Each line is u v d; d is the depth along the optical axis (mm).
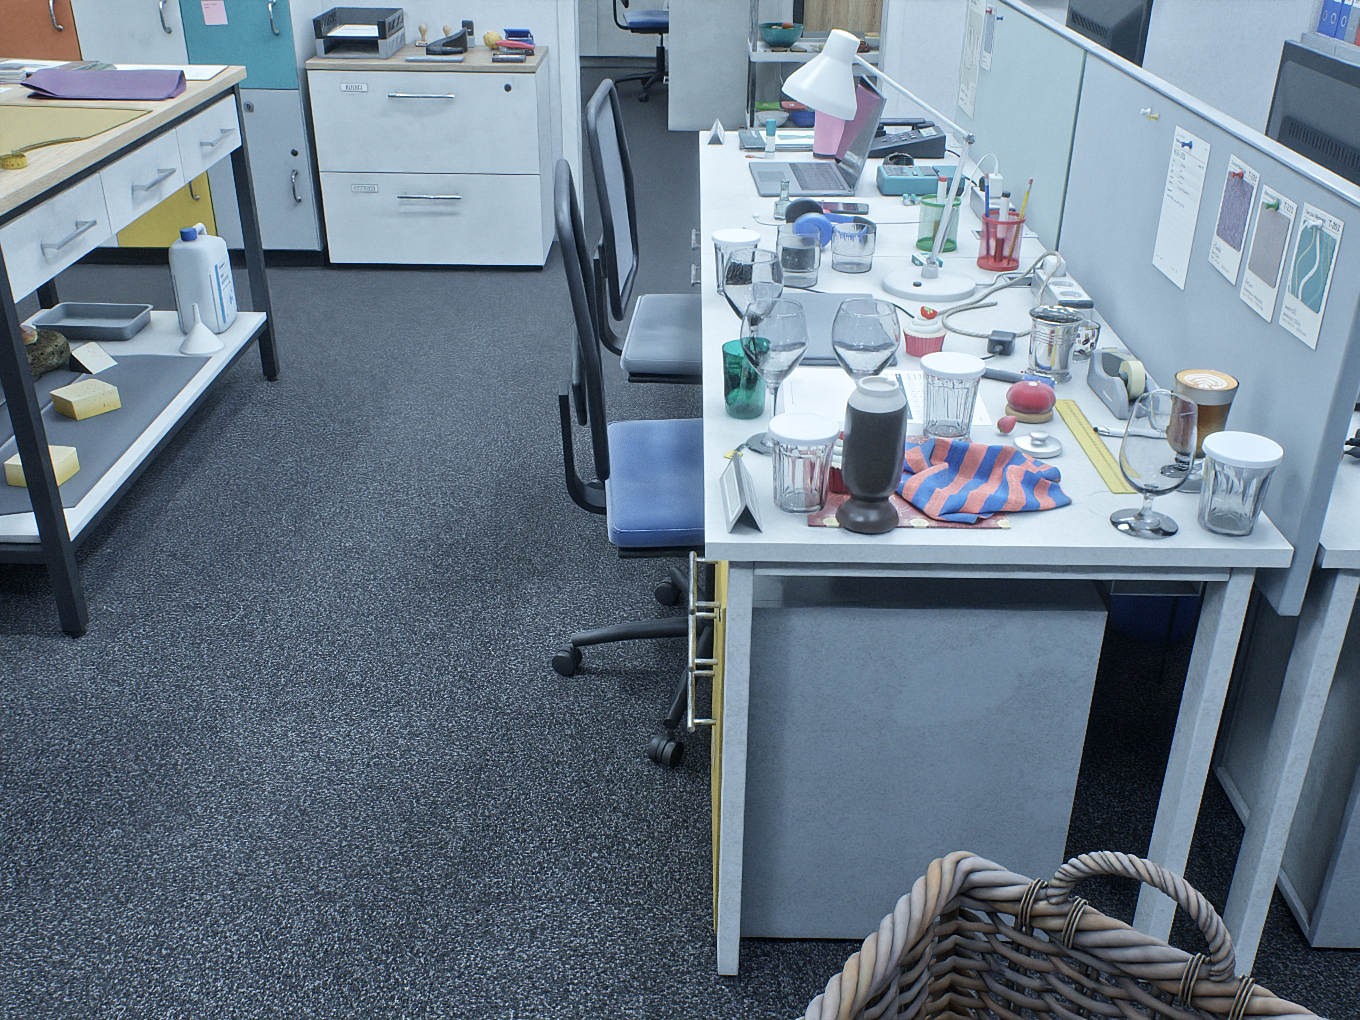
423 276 4946
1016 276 2532
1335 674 1944
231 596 2895
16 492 2842
